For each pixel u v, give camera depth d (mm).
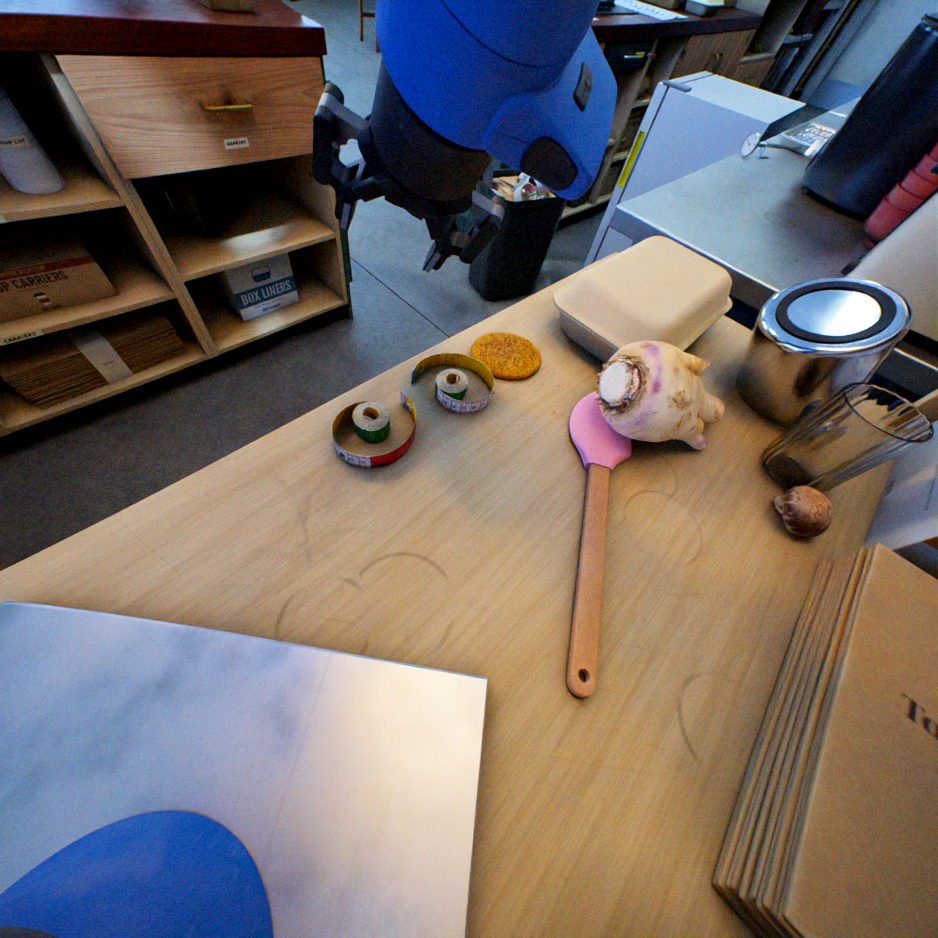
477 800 221
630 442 394
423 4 154
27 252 1041
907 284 569
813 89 5576
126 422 1339
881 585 295
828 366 370
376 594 286
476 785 223
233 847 194
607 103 214
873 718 242
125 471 1242
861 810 216
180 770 210
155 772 209
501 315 496
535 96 180
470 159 221
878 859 206
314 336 1704
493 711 256
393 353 1714
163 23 866
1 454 1220
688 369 343
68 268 1064
